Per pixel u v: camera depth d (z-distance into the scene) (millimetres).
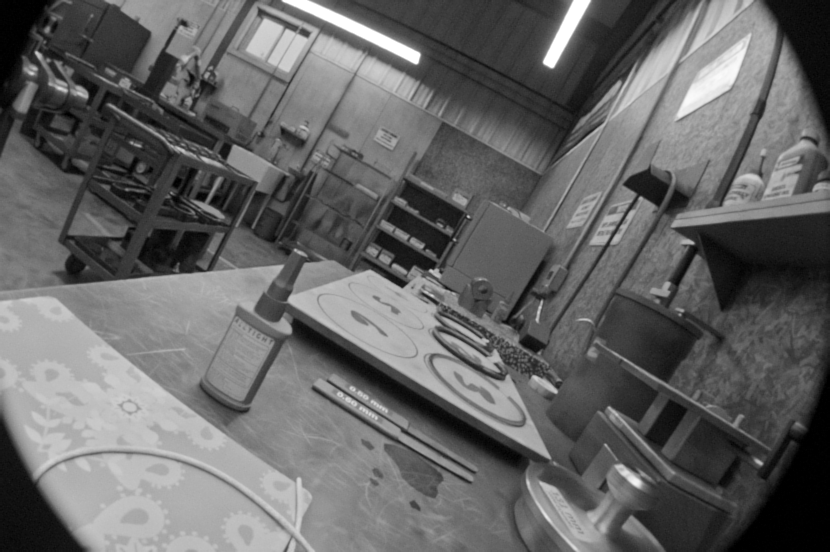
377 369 416
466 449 361
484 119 4740
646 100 1970
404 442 309
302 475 216
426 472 285
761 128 831
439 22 4787
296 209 4662
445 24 4779
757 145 821
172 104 4768
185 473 165
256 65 5039
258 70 5049
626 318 576
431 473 287
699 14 1689
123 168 4079
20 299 194
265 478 191
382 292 693
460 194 4405
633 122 2008
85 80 4673
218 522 151
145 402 191
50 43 4484
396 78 4857
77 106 1223
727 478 479
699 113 1239
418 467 286
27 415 135
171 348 257
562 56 4620
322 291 488
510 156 4688
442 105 4796
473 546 231
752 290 638
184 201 2146
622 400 550
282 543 159
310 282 613
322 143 4957
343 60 4931
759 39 992
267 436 231
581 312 1369
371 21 4886
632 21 3510
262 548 151
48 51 4527
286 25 5093
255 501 172
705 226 656
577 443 488
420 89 4825
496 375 550
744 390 544
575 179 2660
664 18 2567
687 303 815
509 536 260
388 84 4870
